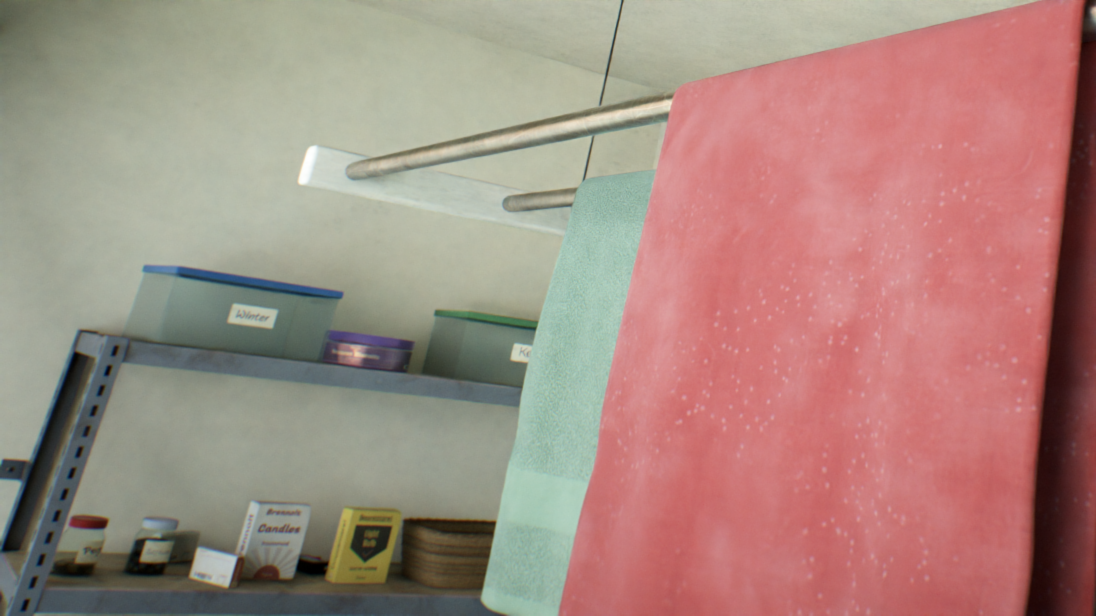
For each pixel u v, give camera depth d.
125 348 2.139
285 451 2.596
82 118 2.514
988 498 0.312
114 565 2.239
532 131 0.661
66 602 2.006
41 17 2.512
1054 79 0.358
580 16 2.781
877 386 0.363
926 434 0.332
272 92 2.754
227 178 2.655
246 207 2.664
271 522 2.326
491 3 2.772
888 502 0.338
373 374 2.384
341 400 2.689
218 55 2.703
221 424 2.535
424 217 2.897
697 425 0.422
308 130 2.783
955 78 0.393
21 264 2.391
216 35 2.711
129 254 2.507
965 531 0.313
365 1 2.891
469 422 2.847
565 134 0.633
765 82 0.484
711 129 0.503
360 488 2.669
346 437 2.677
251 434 2.565
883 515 0.340
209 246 2.601
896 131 0.407
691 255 0.469
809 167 0.438
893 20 2.516
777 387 0.401
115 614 2.349
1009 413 0.318
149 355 2.161
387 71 2.927
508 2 2.747
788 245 0.428
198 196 2.611
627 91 3.318
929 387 0.339
